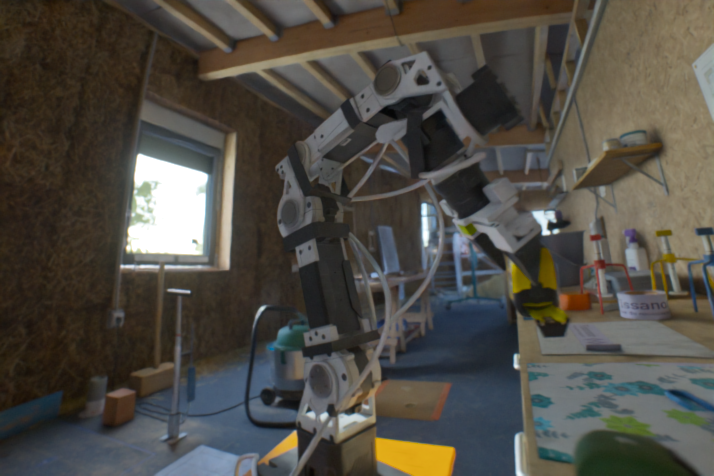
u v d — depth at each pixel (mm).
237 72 3623
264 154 4671
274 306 2366
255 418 1945
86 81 2587
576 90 2494
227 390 2472
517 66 3784
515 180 8596
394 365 3095
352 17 3078
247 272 4048
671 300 1010
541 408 403
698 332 661
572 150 2977
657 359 532
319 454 382
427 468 432
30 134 2135
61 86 2388
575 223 3260
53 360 2066
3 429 1757
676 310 870
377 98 459
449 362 3077
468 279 10656
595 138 2182
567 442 324
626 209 1748
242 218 4083
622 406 387
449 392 2354
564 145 3326
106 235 2547
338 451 374
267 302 4195
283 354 2275
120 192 2761
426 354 3406
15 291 1956
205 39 3564
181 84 3525
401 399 2280
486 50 3555
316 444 363
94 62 2644
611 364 527
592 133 2237
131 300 2614
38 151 2180
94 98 2611
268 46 3398
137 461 1534
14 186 2041
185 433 1777
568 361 569
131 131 2881
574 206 3216
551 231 4600
